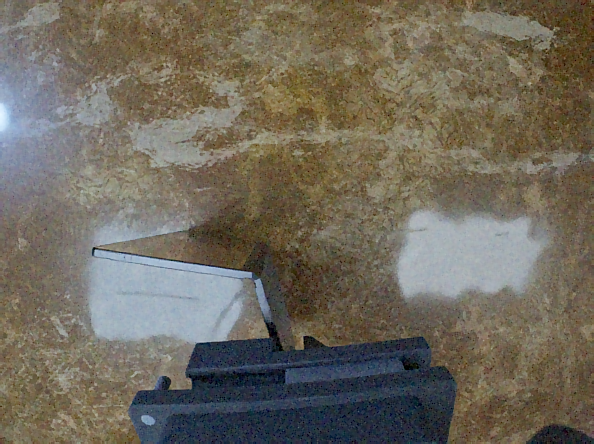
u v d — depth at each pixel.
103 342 0.295
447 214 0.314
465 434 0.323
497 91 0.315
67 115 0.287
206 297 0.301
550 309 0.326
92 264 0.293
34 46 0.282
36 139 0.286
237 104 0.298
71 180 0.289
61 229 0.290
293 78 0.301
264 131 0.301
